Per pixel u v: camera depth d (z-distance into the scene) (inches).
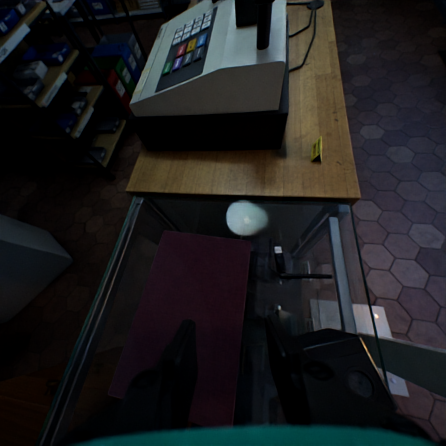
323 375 2.87
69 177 76.02
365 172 57.73
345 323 12.89
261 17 12.64
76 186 73.41
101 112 79.04
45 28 136.79
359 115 66.94
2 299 50.22
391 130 62.49
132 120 18.50
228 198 18.55
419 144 58.88
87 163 67.66
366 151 60.66
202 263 15.30
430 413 36.45
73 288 56.38
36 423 19.99
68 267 59.47
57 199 71.89
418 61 72.74
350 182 16.59
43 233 60.19
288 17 28.73
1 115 52.91
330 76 22.41
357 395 2.78
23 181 78.29
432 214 50.18
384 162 58.16
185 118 17.46
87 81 69.31
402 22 83.01
